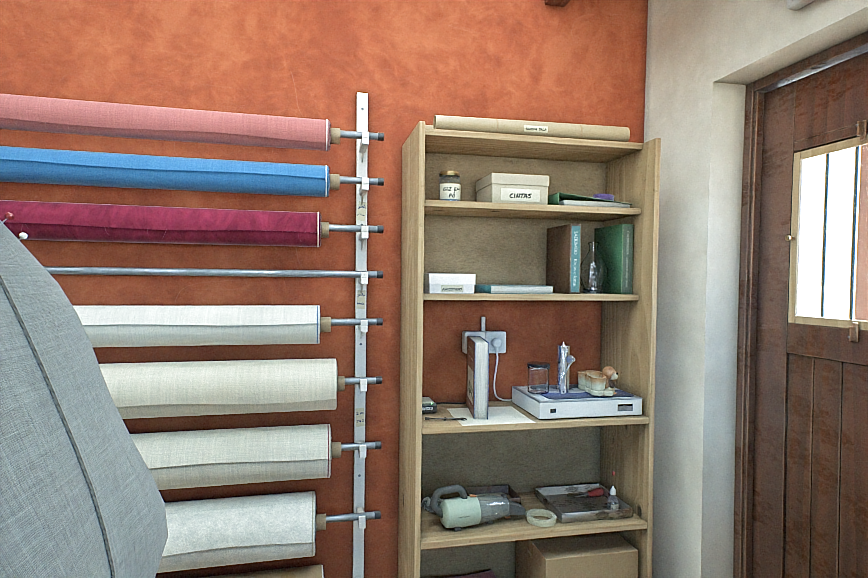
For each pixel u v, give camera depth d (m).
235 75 1.965
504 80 2.181
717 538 1.987
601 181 2.272
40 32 1.833
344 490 2.093
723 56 1.881
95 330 1.707
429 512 2.038
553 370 2.264
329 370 1.864
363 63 2.061
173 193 1.933
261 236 1.818
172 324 1.748
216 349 1.979
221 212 1.795
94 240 1.744
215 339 1.797
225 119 1.783
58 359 0.282
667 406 2.157
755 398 1.950
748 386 1.943
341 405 2.081
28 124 1.682
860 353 1.587
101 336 1.716
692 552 2.019
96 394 0.315
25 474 0.226
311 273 1.894
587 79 2.257
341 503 2.092
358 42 2.054
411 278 1.884
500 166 2.176
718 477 1.981
